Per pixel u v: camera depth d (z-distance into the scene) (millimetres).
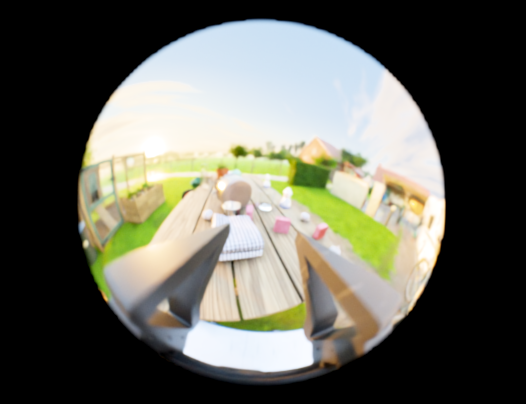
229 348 76
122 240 594
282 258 320
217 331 118
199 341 69
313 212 2479
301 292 207
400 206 4665
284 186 4533
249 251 298
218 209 558
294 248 366
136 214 994
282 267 286
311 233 460
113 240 450
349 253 1214
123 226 796
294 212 644
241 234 308
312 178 5071
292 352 67
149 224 1153
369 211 2897
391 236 1509
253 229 337
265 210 622
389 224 2246
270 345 97
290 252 347
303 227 501
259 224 486
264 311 159
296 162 4486
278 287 223
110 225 505
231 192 505
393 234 1589
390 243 1249
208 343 74
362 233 1723
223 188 483
